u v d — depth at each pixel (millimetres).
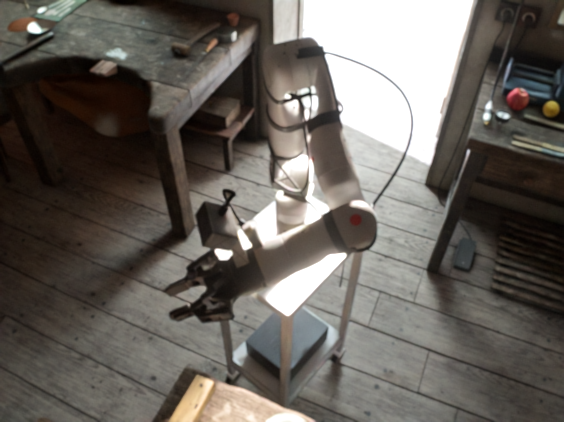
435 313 2323
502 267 2484
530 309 2336
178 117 2148
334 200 858
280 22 2670
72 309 2318
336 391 2066
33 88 3565
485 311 2330
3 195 2823
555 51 2113
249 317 2305
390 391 2065
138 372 2112
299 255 802
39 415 1970
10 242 2587
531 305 2351
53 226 2668
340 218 792
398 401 2036
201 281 851
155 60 2331
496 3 2086
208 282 834
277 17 2611
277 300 1364
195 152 3089
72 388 2054
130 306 2336
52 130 3231
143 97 2390
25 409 1985
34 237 2613
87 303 2345
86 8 2709
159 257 2536
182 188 2400
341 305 2353
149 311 2320
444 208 2785
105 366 2136
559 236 2648
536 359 2158
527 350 2189
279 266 801
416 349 2198
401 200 2825
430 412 2002
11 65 2308
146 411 1996
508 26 2129
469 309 2338
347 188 832
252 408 1178
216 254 875
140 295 2379
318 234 801
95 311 2313
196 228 2670
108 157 3052
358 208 790
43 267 2481
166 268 2490
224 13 2659
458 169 2628
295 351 1847
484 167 1946
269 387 1852
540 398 2035
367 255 2556
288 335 1418
